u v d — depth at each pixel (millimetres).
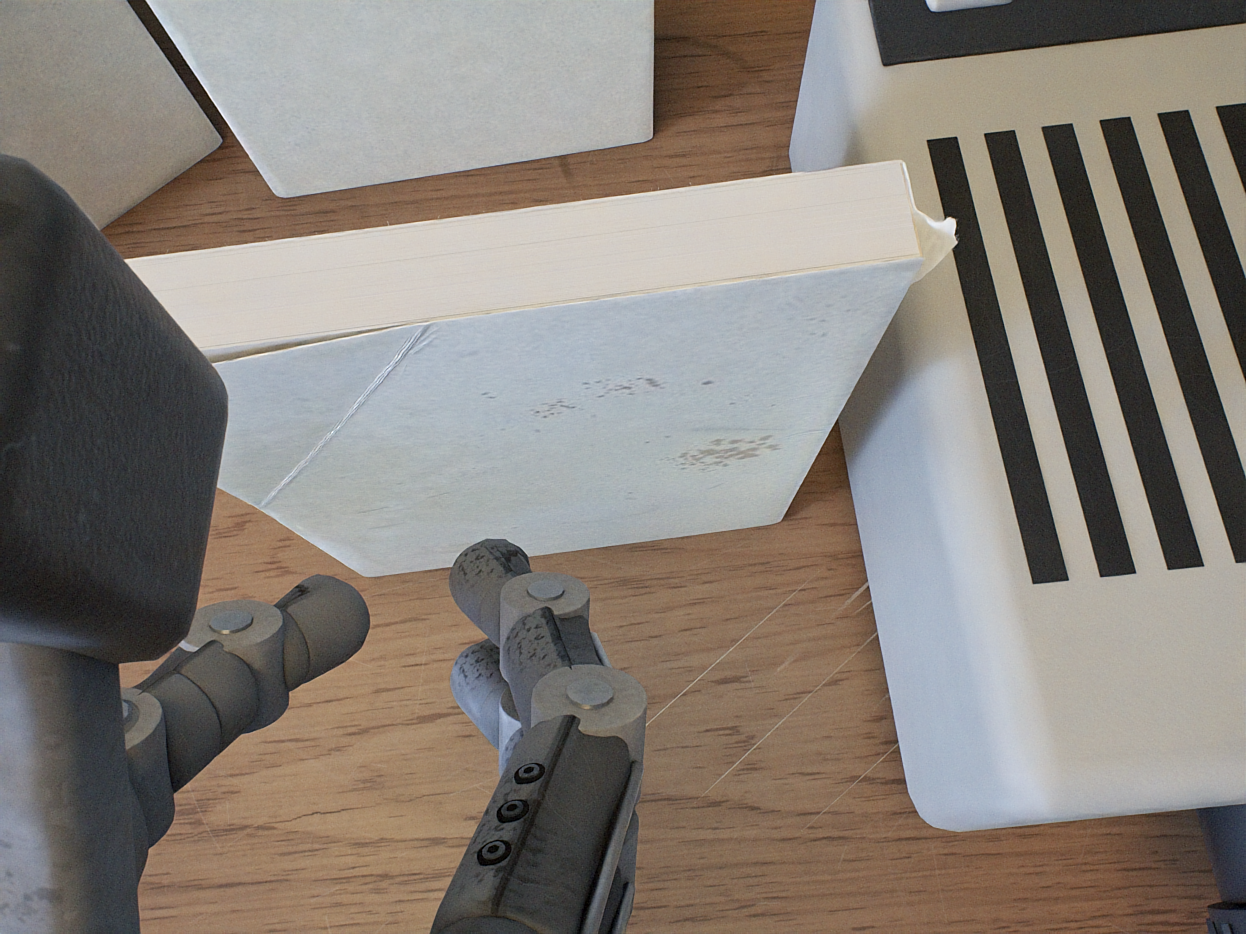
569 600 161
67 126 374
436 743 368
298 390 200
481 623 169
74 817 56
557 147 419
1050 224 274
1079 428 254
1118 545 245
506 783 123
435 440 242
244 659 162
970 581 248
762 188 186
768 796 360
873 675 369
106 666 57
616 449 267
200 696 152
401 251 185
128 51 367
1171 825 354
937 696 275
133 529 51
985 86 289
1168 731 231
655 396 232
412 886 356
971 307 266
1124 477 250
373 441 237
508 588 164
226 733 156
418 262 185
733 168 421
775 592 378
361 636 181
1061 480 251
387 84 367
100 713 57
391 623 379
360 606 181
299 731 370
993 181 279
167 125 404
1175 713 232
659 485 308
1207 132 281
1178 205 274
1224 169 277
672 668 372
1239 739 230
